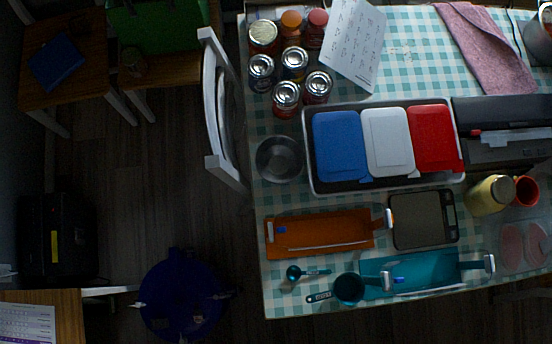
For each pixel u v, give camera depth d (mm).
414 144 1099
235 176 1169
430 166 1088
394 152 1094
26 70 1579
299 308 1126
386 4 1617
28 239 1527
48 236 1530
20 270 1563
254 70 1142
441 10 1292
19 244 1583
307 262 1150
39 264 1509
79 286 1859
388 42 1278
